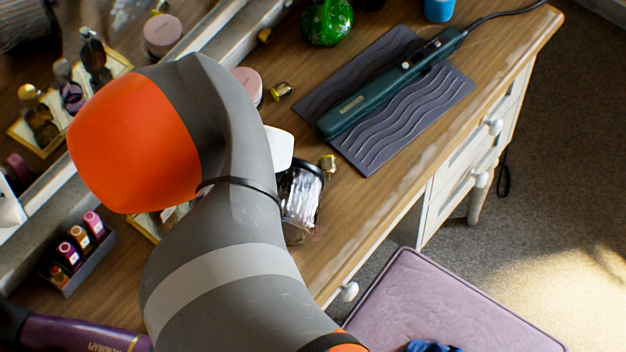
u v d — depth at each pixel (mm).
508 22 1766
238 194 912
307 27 1718
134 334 1466
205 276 859
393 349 1822
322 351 811
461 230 2435
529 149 2526
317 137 1664
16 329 1478
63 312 1551
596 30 2675
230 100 965
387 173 1643
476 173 1974
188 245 878
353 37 1759
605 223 2436
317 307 873
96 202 1612
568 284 2370
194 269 865
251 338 826
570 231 2428
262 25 1728
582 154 2517
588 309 2343
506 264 2395
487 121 1808
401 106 1693
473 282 2377
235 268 862
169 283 871
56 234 1569
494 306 1861
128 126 949
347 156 1654
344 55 1743
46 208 1571
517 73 1735
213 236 880
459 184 2010
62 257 1529
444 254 2408
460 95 1700
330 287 1562
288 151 1199
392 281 1885
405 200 1626
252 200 917
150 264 894
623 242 2414
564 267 2389
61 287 1552
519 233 2428
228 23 1715
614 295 2357
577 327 2325
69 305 1555
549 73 2621
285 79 1725
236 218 896
